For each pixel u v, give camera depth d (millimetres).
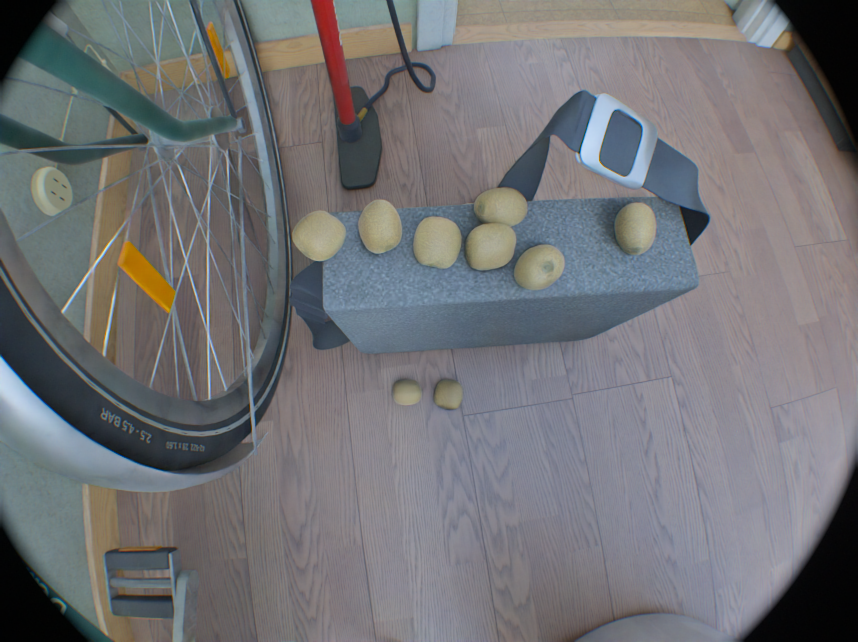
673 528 632
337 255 416
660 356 711
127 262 293
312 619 598
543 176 809
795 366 704
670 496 647
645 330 724
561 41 911
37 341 182
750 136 845
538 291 407
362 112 805
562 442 673
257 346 575
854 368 700
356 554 627
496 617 600
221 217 785
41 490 495
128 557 413
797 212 794
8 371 156
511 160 818
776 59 923
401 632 594
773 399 688
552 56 896
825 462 652
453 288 407
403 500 649
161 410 295
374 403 691
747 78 895
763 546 617
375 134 819
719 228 780
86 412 212
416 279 409
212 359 710
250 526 637
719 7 970
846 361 704
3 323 163
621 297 431
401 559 625
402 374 704
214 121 361
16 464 460
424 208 431
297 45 829
